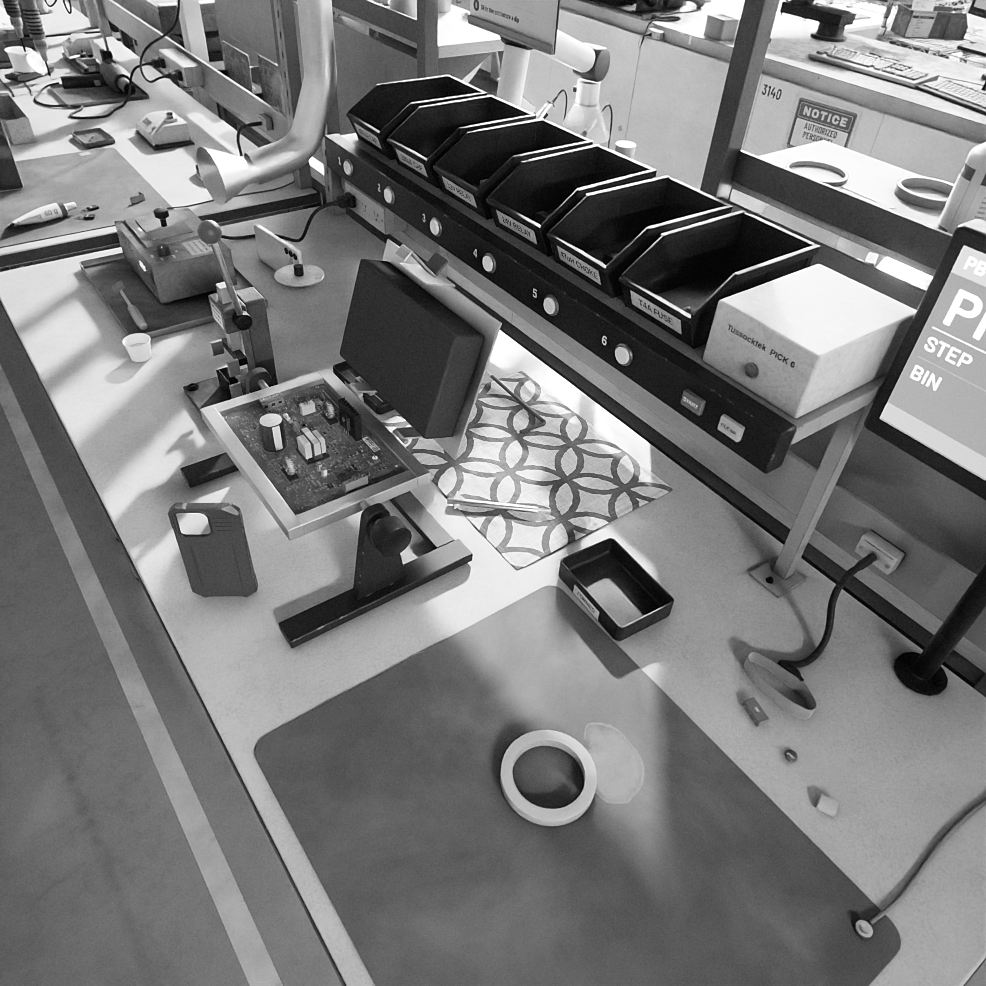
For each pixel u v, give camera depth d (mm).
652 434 1384
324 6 1442
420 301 932
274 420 954
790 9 3394
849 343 700
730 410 740
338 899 708
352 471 951
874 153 2807
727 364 768
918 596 931
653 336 819
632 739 845
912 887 746
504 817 773
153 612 2051
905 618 1087
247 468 934
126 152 2057
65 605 2052
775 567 1035
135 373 1309
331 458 968
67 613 2033
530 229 941
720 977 677
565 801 789
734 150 1014
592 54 1620
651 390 821
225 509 864
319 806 771
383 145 1160
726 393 746
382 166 1142
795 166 1073
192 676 877
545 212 1001
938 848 772
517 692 882
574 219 920
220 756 1760
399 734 835
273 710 850
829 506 990
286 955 1470
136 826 1634
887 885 746
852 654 950
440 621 953
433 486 1137
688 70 3314
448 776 802
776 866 751
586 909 713
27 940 1465
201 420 1224
